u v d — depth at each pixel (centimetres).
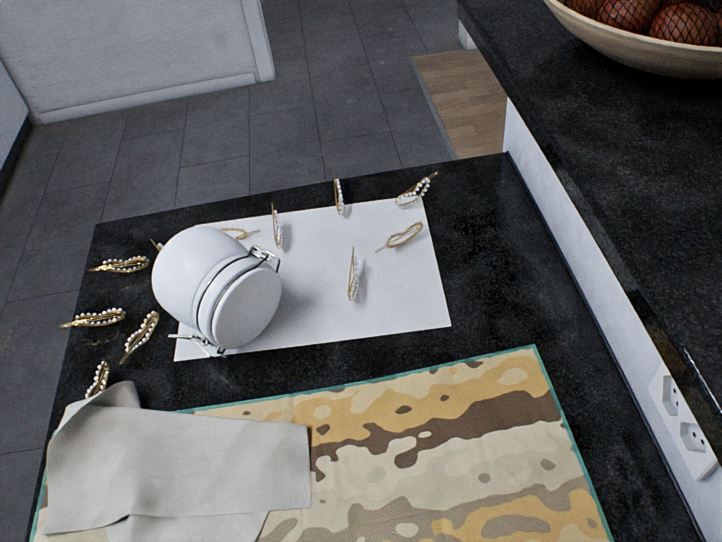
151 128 256.6
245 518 48.0
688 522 44.5
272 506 48.4
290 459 51.1
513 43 57.9
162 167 235.5
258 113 255.7
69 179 236.9
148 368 59.4
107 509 48.8
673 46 41.9
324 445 52.0
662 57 43.8
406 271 65.2
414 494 48.3
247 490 49.5
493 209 70.7
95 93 264.2
